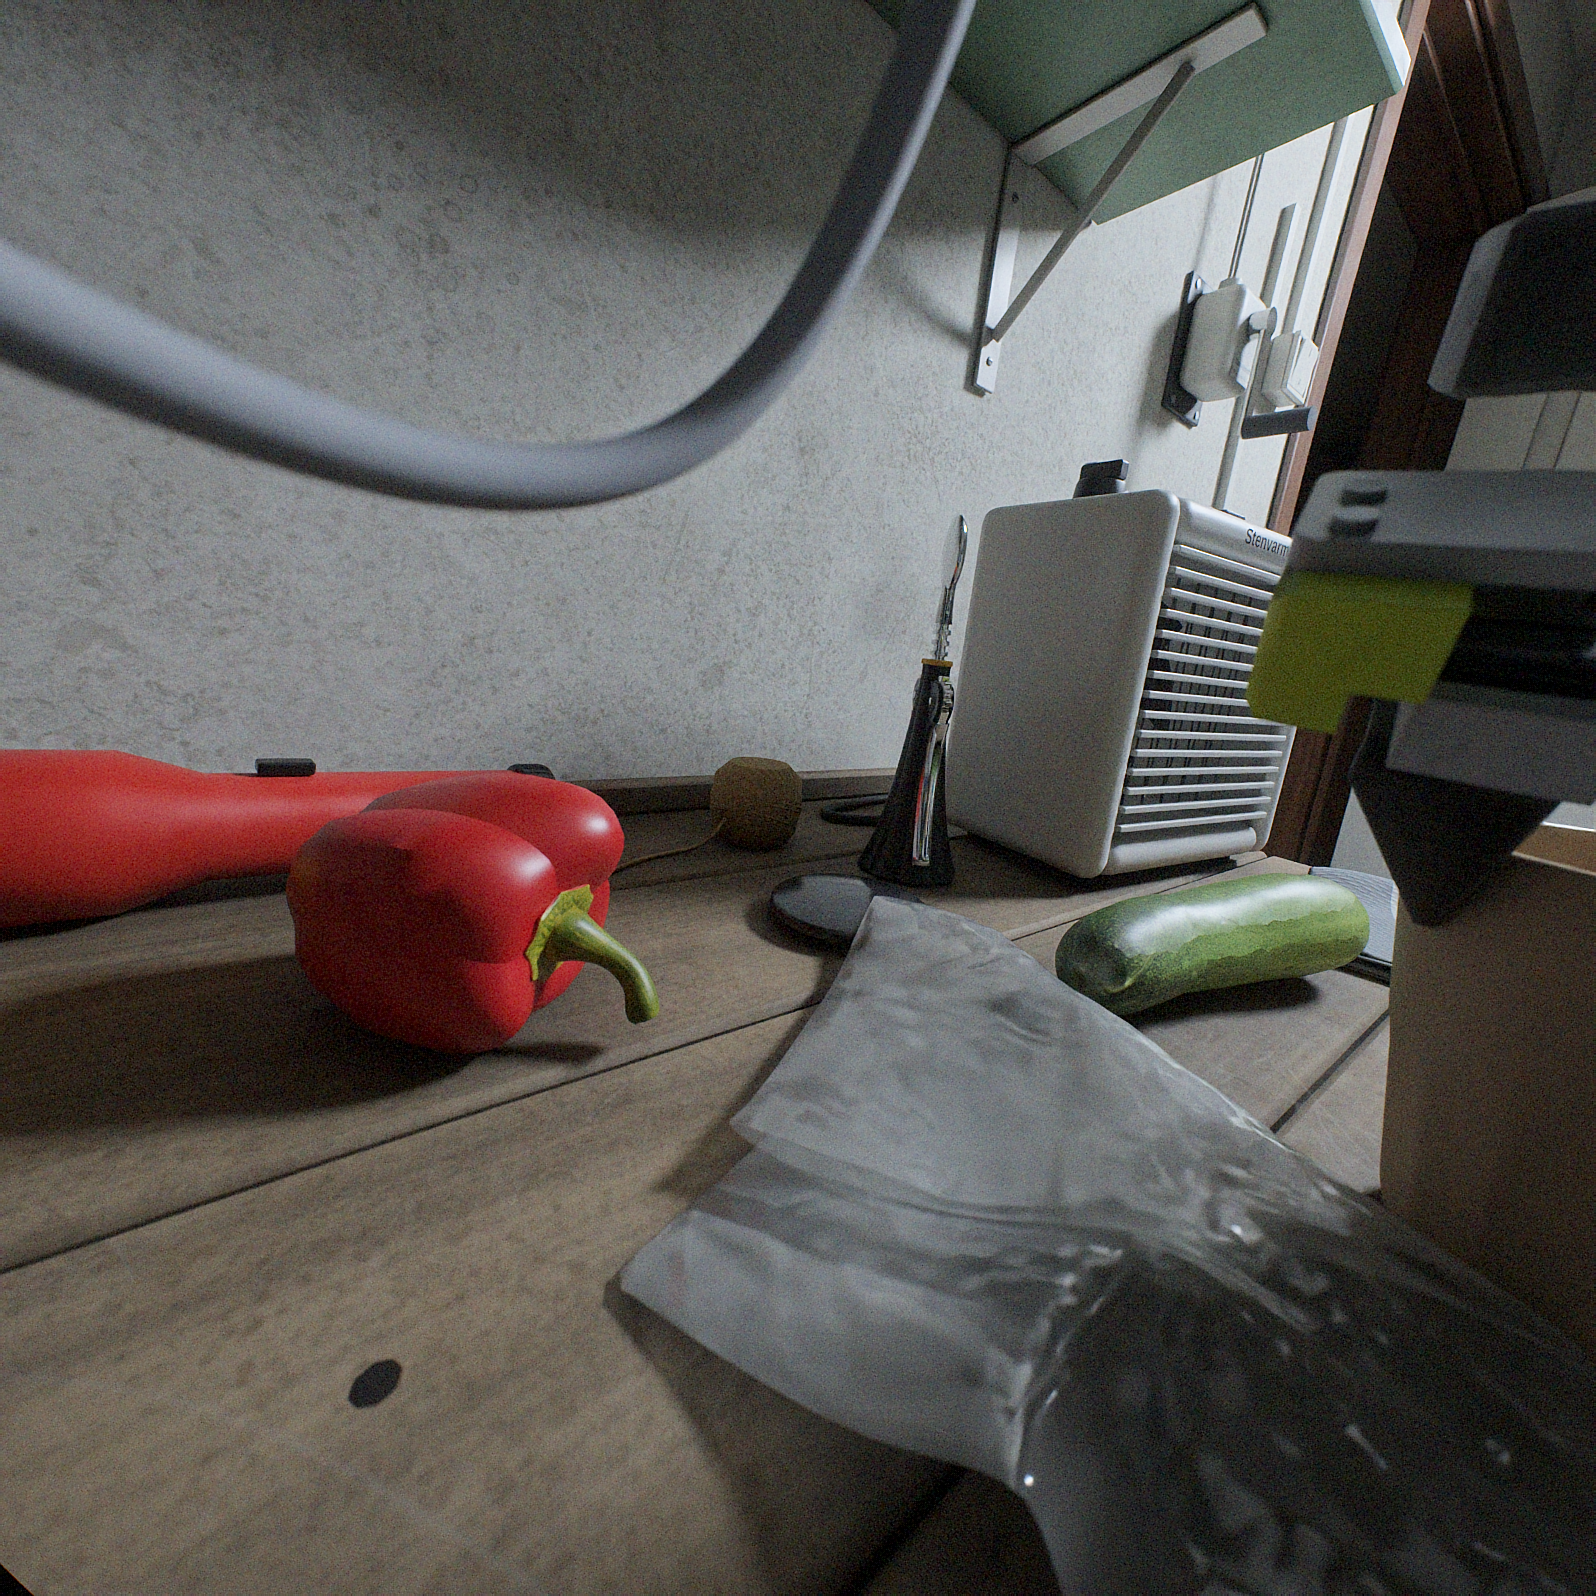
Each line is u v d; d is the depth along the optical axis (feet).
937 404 1.784
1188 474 2.676
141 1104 0.532
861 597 1.767
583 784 1.358
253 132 0.933
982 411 1.893
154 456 0.936
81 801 0.722
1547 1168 0.448
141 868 0.756
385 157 1.017
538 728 1.328
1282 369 2.826
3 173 0.821
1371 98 1.511
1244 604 1.611
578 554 1.303
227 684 1.029
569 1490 0.333
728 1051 0.680
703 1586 0.307
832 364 1.560
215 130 0.913
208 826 0.802
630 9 1.170
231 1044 0.607
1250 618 1.600
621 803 1.408
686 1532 0.323
